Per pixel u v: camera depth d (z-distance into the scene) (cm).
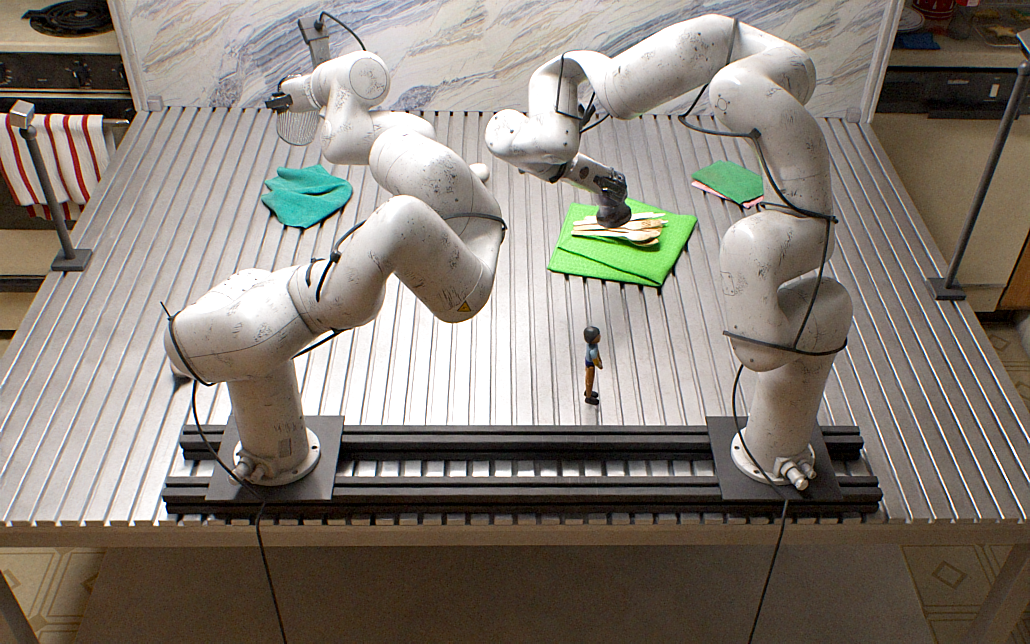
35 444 158.3
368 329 181.8
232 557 217.7
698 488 150.8
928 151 273.4
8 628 166.2
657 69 131.5
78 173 256.3
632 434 159.6
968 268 300.5
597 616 209.8
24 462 155.4
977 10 275.5
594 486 151.3
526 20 229.1
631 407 169.2
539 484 150.6
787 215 127.0
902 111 264.5
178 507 147.9
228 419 157.1
